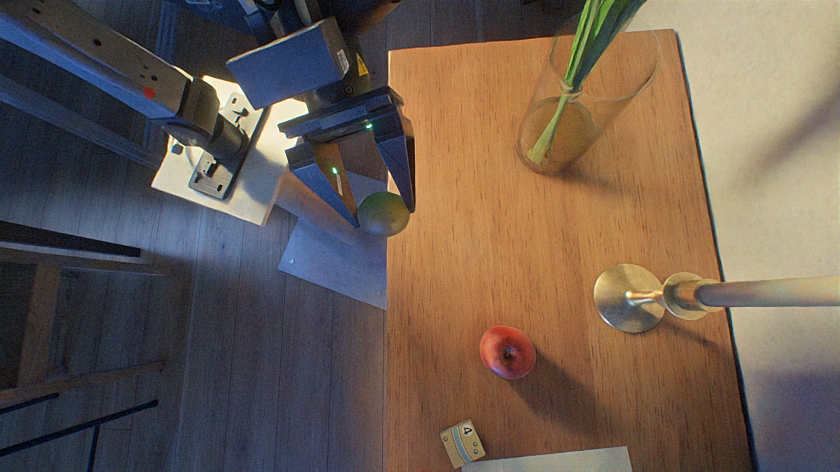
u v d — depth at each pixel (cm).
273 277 135.5
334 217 100.9
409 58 56.5
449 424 45.2
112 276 143.4
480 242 49.4
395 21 152.4
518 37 144.3
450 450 43.6
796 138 35.4
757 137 39.9
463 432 43.9
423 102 54.7
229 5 24.3
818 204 33.4
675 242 46.5
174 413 129.4
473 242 49.5
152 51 164.4
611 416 43.3
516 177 50.7
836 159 31.7
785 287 23.2
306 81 21.4
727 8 43.5
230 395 128.4
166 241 143.7
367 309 129.1
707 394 42.6
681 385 43.1
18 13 29.6
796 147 35.4
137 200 149.2
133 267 124.3
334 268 132.2
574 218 48.6
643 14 62.0
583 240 47.9
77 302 142.8
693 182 47.8
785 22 36.0
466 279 48.6
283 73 21.1
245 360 130.3
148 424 129.6
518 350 40.8
